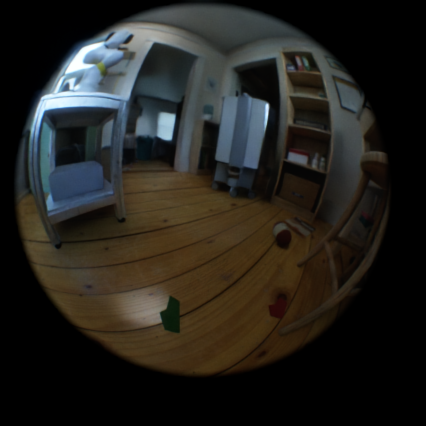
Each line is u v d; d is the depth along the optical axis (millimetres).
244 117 734
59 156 418
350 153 401
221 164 1008
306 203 693
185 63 1769
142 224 466
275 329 89
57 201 192
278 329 85
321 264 261
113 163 345
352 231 377
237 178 935
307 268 270
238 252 395
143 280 229
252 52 834
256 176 920
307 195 685
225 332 115
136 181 1002
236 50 1017
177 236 443
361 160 79
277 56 582
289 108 680
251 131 761
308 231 527
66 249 173
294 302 153
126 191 756
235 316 159
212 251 391
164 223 508
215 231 511
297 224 613
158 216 552
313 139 714
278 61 631
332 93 322
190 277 276
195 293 226
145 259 302
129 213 518
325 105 407
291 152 775
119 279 202
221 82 1486
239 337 95
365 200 268
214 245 423
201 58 1064
